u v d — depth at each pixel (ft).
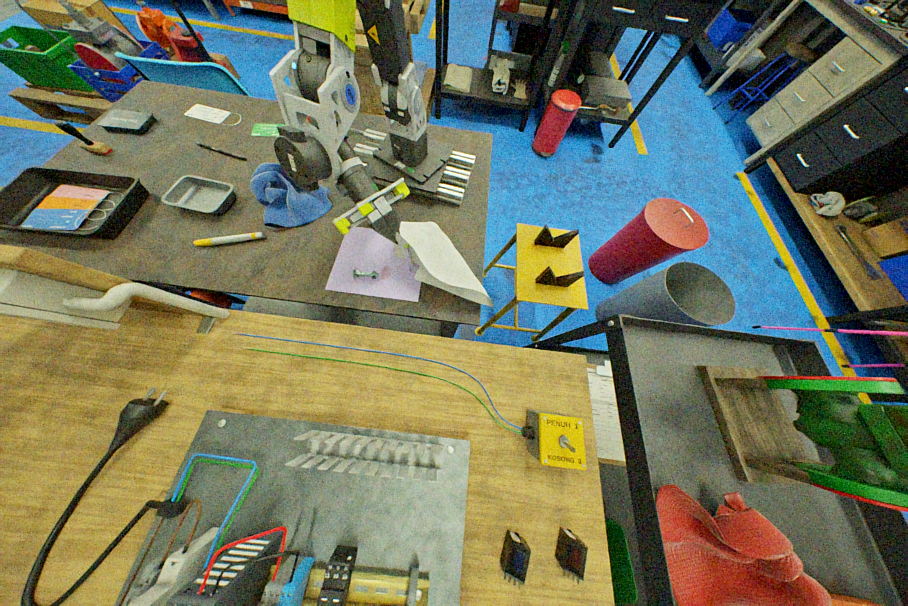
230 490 0.845
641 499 1.081
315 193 1.665
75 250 1.432
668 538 1.039
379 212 1.252
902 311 4.006
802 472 1.003
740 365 1.441
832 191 5.379
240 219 1.609
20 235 1.442
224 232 1.560
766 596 0.944
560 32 5.425
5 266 0.631
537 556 0.894
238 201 1.667
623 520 1.991
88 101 4.972
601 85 5.936
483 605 0.831
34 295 0.678
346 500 0.859
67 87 5.019
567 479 0.999
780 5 7.072
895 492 0.828
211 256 1.486
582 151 6.343
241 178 1.750
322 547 0.805
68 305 0.730
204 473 0.858
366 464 0.906
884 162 4.673
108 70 4.555
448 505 0.877
